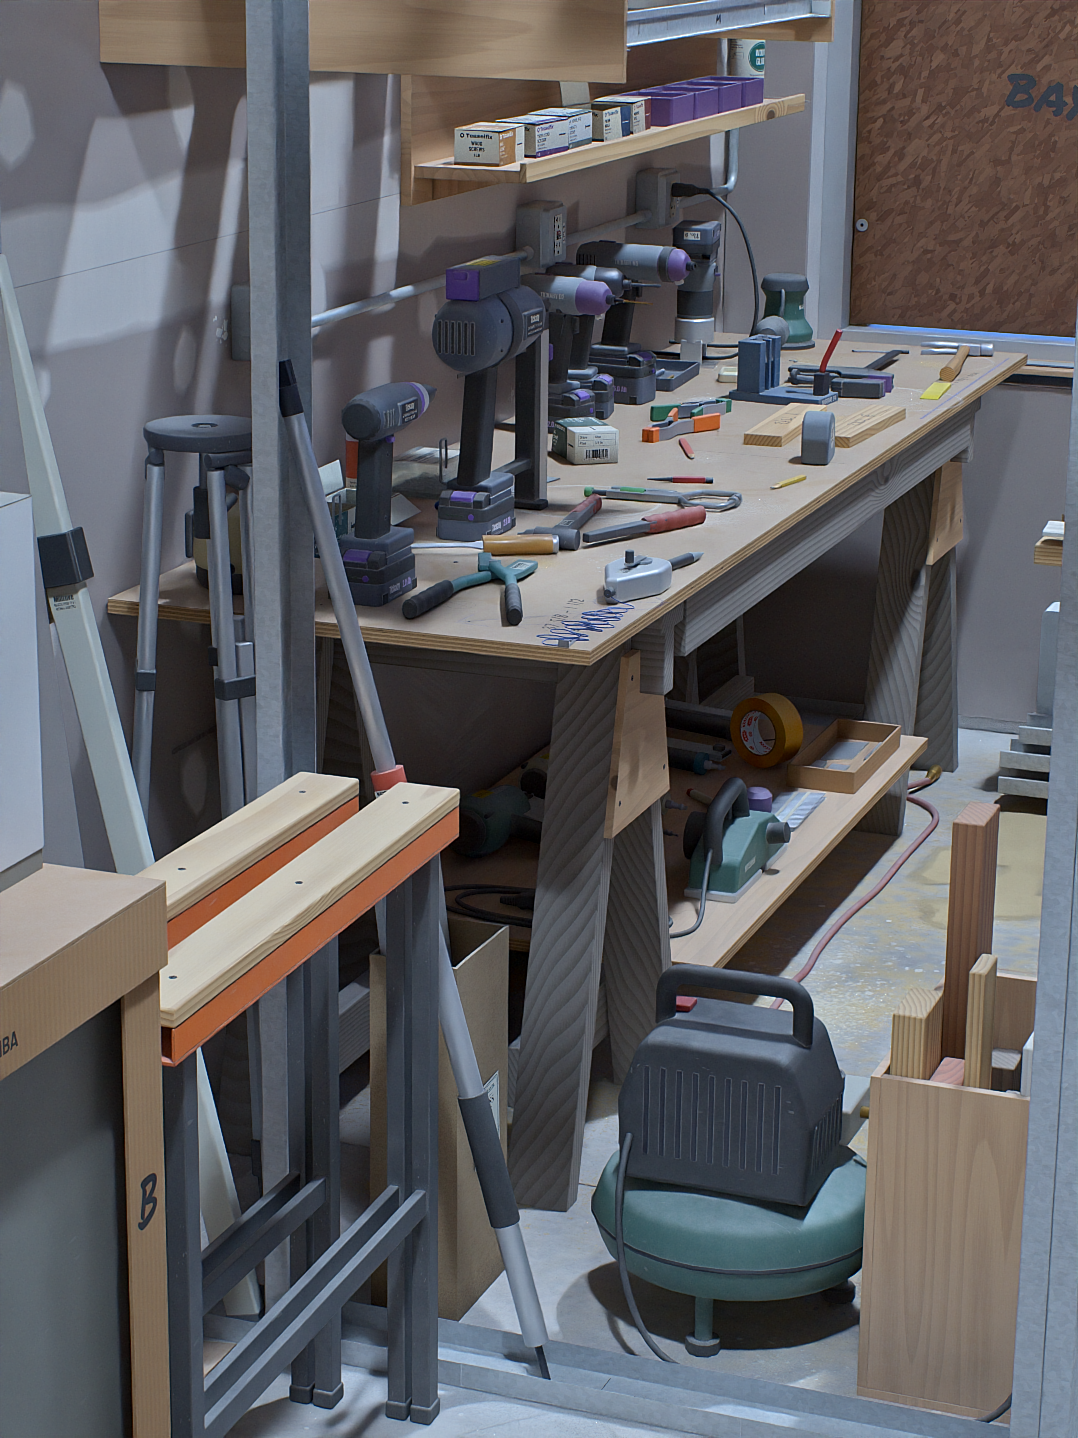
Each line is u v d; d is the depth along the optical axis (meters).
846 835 5.543
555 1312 3.728
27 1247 2.482
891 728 5.416
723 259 6.137
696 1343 3.622
